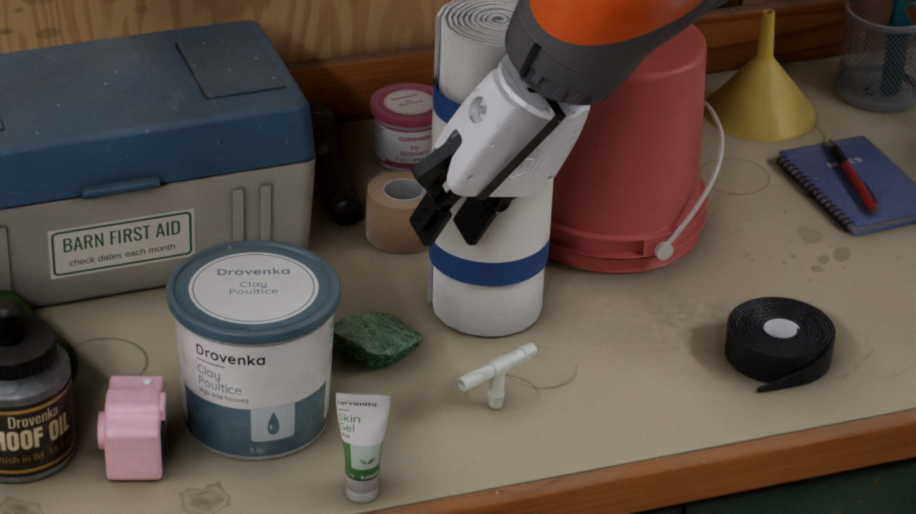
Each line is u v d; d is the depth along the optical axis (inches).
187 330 69.97
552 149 70.83
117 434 69.79
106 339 77.34
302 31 88.24
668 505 73.15
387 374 76.13
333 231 83.54
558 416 74.43
